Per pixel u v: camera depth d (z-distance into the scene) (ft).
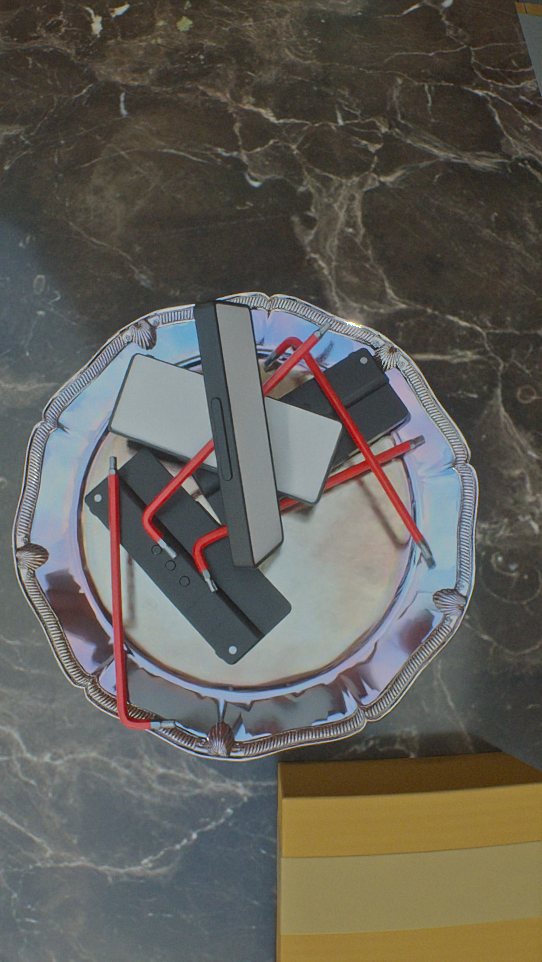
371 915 0.983
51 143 1.679
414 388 1.456
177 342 1.505
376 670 1.338
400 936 0.975
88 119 1.698
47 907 1.246
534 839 1.009
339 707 1.317
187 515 1.395
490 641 1.376
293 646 1.375
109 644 1.362
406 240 1.597
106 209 1.622
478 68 1.747
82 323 1.547
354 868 1.003
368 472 1.458
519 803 1.025
